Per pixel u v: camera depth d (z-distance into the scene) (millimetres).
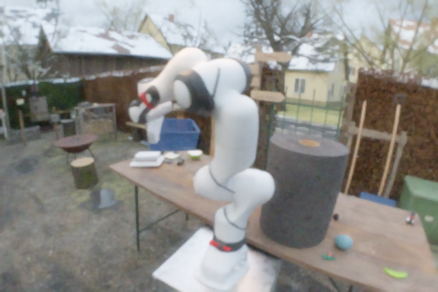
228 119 471
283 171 732
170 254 1660
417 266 583
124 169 1459
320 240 779
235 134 484
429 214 1519
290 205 734
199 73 448
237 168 549
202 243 858
